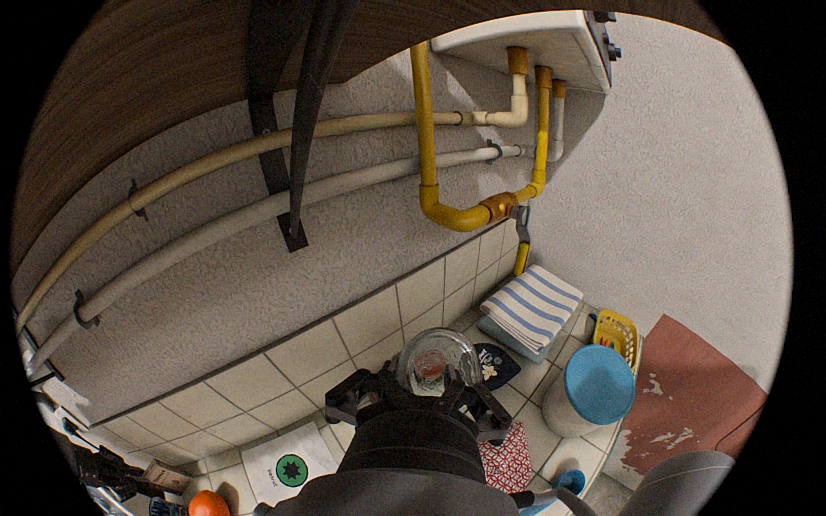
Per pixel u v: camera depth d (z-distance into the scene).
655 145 0.211
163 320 0.148
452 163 0.289
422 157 0.231
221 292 0.192
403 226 0.319
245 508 0.146
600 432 0.215
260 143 0.148
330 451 0.284
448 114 0.254
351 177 0.212
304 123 0.052
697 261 0.182
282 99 0.157
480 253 0.470
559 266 0.553
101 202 0.067
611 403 0.182
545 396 0.314
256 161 0.170
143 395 0.126
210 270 0.176
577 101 0.321
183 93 0.062
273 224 0.206
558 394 0.258
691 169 0.149
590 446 0.202
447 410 0.120
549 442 0.244
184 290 0.161
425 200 0.256
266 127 0.157
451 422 0.089
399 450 0.066
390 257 0.328
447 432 0.080
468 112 0.273
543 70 0.214
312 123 0.054
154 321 0.139
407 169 0.248
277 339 0.260
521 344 0.409
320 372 0.318
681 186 0.186
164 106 0.060
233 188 0.166
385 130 0.238
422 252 0.367
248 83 0.093
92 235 0.058
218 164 0.133
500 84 0.316
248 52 0.057
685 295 0.220
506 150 0.358
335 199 0.239
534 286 0.504
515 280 0.527
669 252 0.253
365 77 0.192
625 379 0.201
